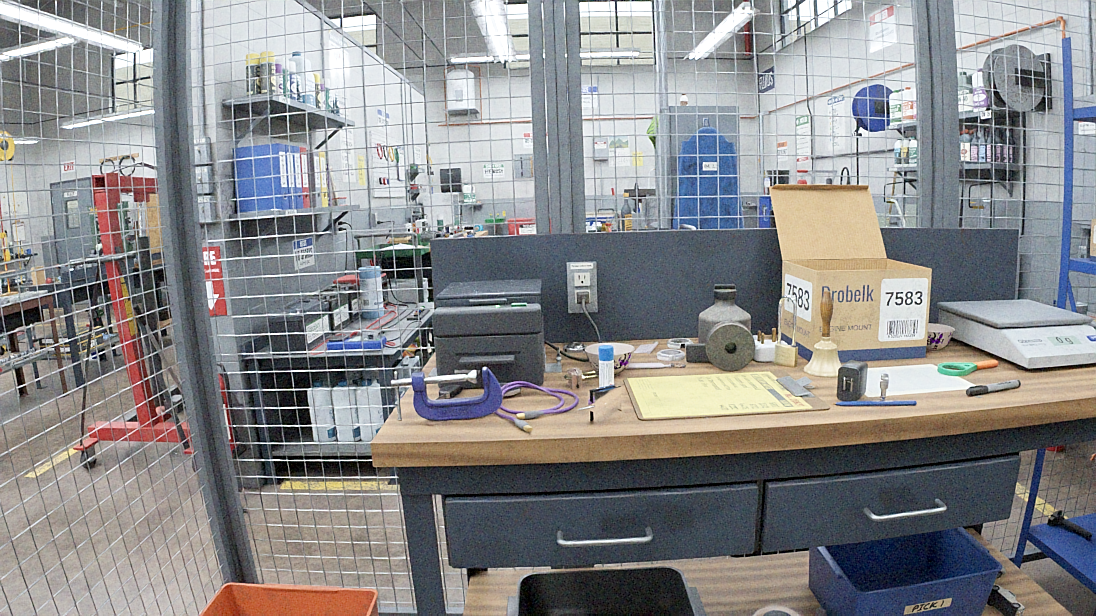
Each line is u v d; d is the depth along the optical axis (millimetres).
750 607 1424
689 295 1499
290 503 2605
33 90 8453
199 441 1553
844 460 976
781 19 7556
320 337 2863
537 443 930
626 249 1476
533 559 988
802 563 1586
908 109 4371
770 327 1516
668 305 1503
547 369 1285
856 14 5423
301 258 3392
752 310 1508
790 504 976
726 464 973
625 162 8906
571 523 976
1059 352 1091
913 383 1089
